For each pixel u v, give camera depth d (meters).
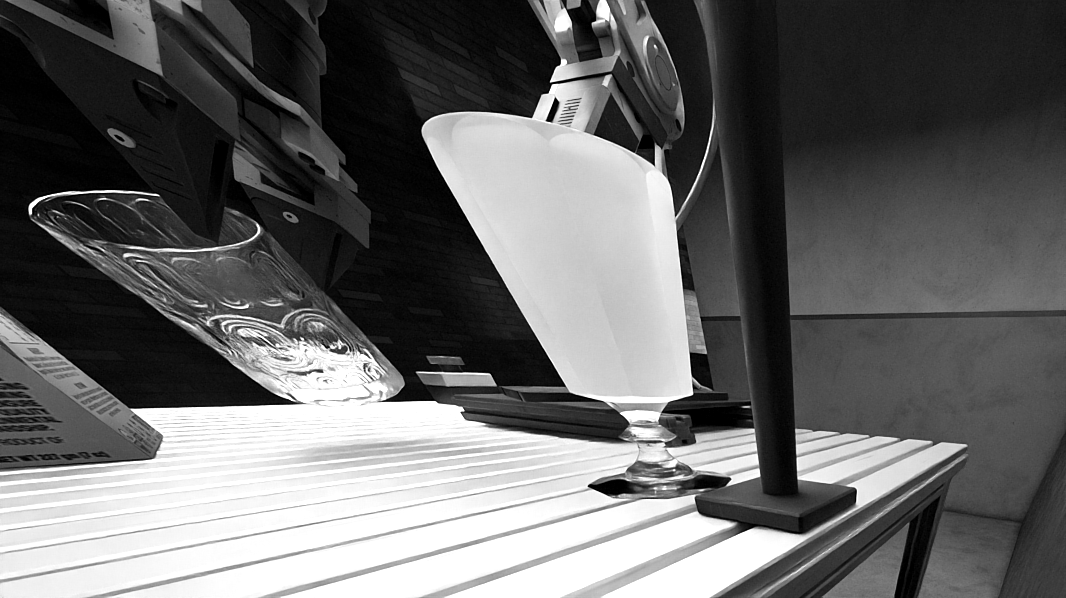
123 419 0.255
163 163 0.170
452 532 0.154
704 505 0.177
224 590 0.111
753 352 0.139
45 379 0.205
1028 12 1.173
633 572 0.133
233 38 0.169
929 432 2.133
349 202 0.255
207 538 0.142
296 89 0.198
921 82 1.341
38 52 0.144
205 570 0.123
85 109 0.155
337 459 0.255
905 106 1.391
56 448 0.216
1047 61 1.216
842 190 1.608
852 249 1.726
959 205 1.503
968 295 1.675
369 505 0.179
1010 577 1.303
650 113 0.340
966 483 2.245
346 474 0.224
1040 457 1.995
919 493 0.286
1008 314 1.664
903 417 2.134
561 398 0.357
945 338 1.812
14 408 0.203
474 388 0.587
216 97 0.171
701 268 2.030
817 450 0.357
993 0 1.183
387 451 0.283
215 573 0.124
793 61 1.424
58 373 0.228
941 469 0.342
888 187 1.548
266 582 0.115
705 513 0.181
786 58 1.426
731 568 0.134
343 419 0.417
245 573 0.120
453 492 0.201
